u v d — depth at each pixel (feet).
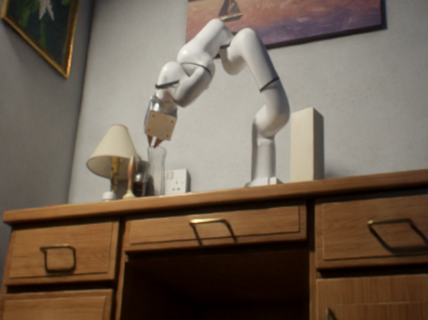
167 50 8.722
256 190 5.389
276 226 5.267
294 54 7.988
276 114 6.277
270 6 8.266
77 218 6.020
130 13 9.191
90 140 8.662
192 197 5.583
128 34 9.068
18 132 7.599
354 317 4.799
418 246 4.811
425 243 4.800
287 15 8.126
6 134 7.390
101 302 5.601
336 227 5.085
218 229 5.443
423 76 7.285
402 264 4.829
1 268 7.106
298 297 6.626
